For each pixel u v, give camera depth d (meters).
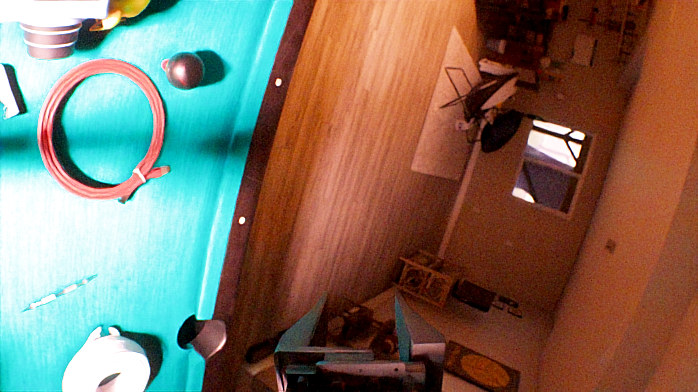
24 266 0.402
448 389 2.685
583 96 5.071
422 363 0.195
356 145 2.607
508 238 5.755
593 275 2.794
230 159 0.647
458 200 6.174
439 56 3.380
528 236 5.586
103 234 0.507
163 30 0.478
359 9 2.054
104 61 0.414
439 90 3.642
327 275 2.931
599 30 4.852
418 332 0.215
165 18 0.472
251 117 0.653
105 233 0.510
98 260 0.511
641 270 1.686
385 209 3.502
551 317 5.153
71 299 0.482
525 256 5.609
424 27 2.885
